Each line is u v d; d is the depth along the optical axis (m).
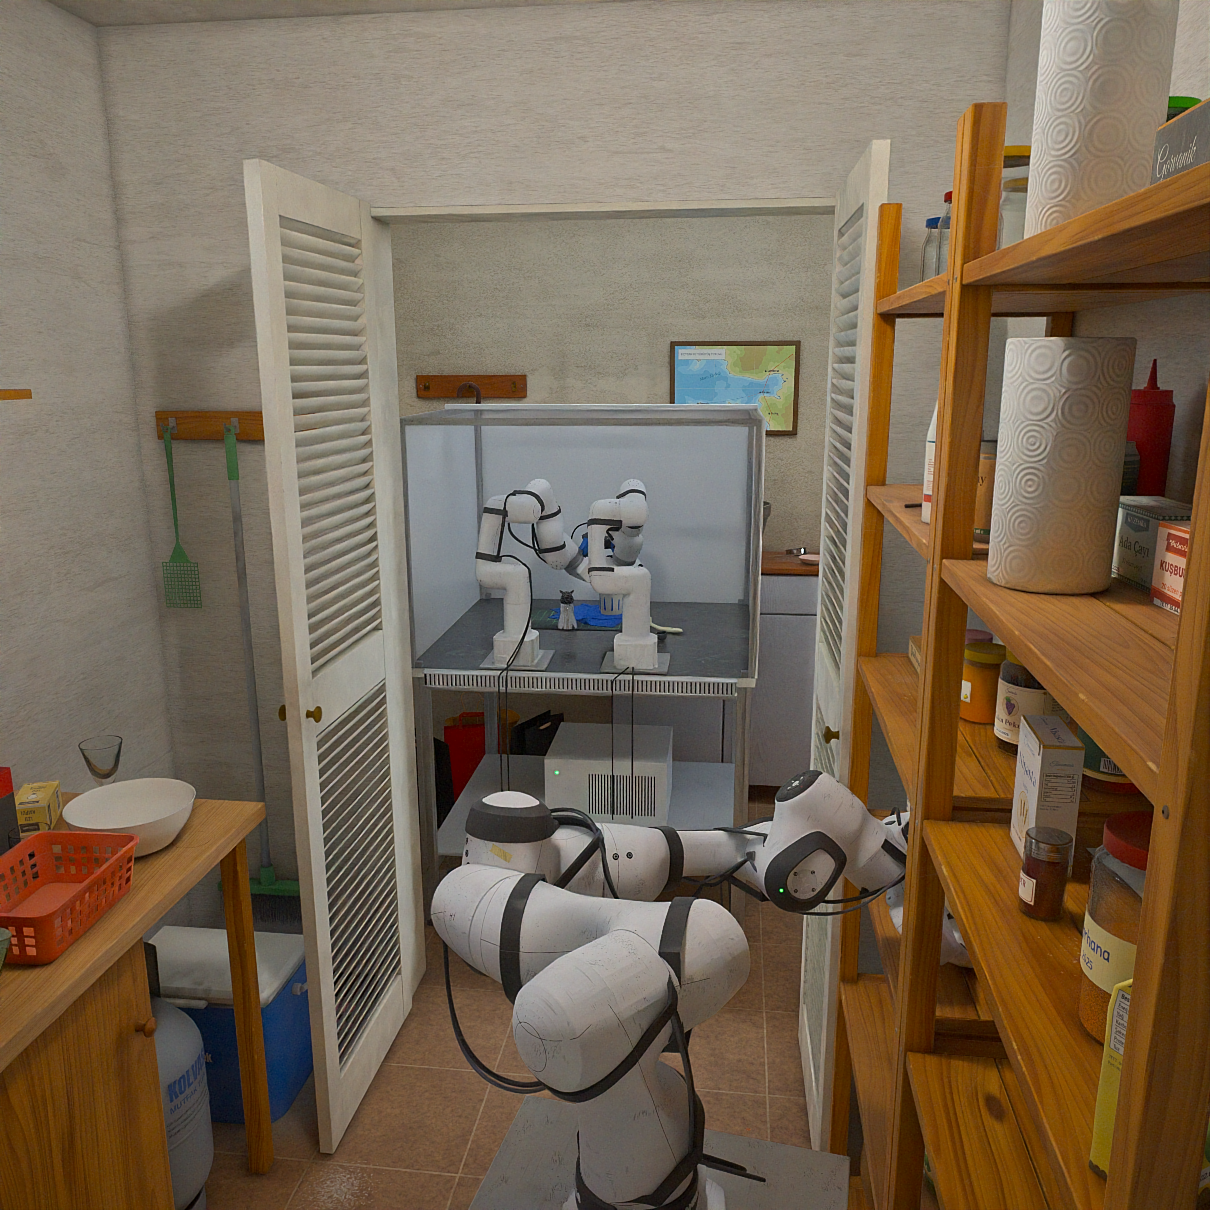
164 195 2.426
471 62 2.274
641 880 1.306
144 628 2.611
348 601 2.297
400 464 2.645
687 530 3.765
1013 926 0.953
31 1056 1.434
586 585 3.856
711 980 0.949
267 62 2.328
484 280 4.089
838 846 1.348
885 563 2.409
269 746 2.720
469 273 4.090
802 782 1.371
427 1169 2.251
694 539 3.770
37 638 2.210
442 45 2.274
